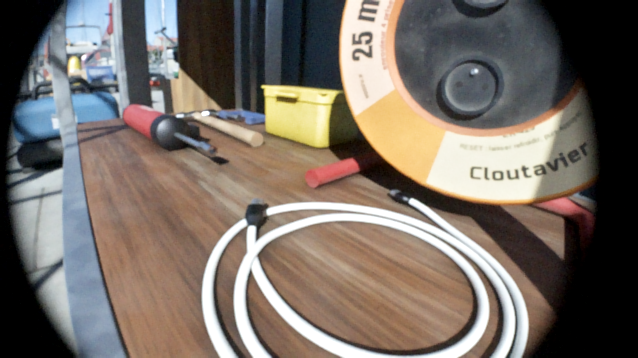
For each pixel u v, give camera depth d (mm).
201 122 641
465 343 111
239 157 385
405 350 115
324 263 174
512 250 191
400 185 312
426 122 212
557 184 152
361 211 241
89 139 449
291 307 138
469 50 181
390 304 142
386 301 144
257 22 836
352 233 210
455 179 204
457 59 188
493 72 170
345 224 222
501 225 229
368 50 236
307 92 434
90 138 456
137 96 844
